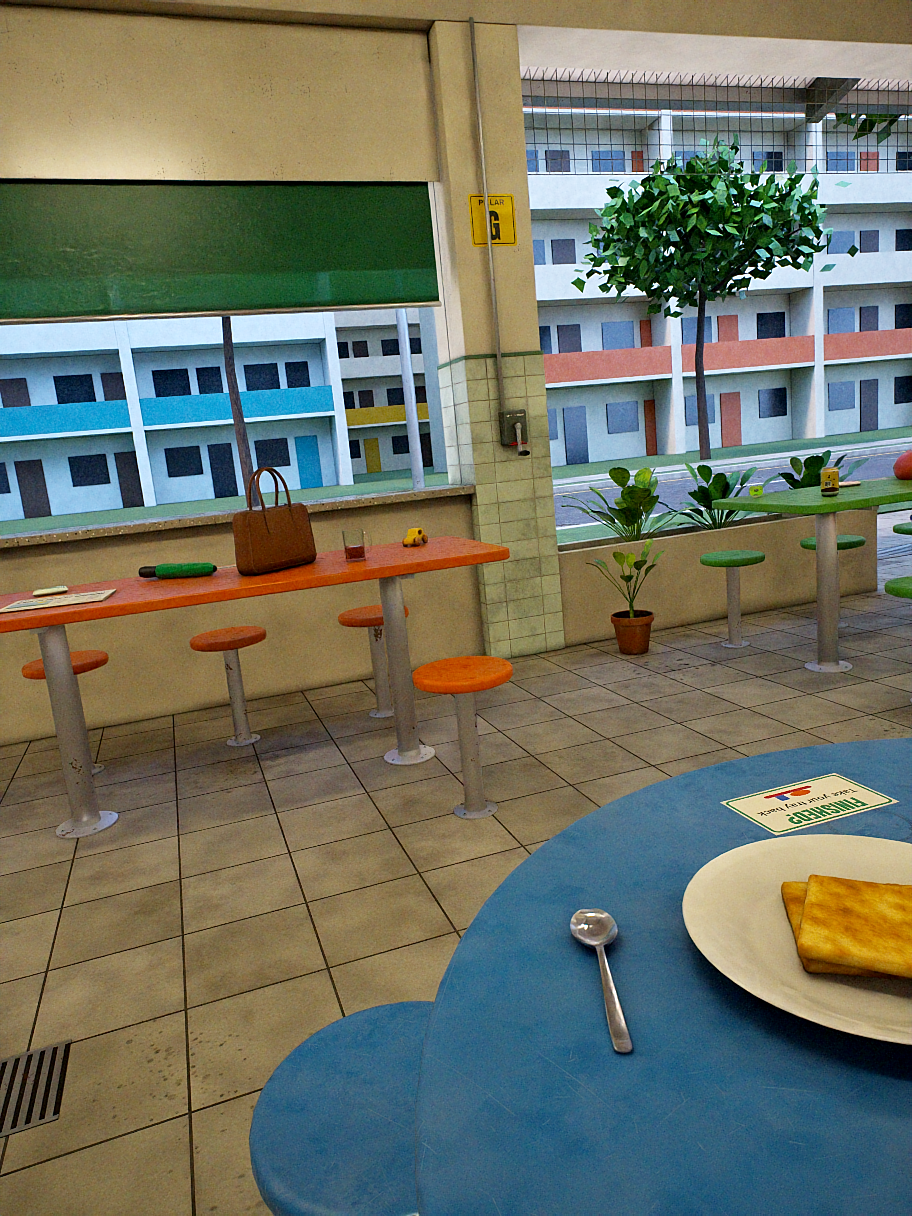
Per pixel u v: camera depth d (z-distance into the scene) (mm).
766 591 4784
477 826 2453
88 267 3568
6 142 3388
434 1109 449
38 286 3519
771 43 4350
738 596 4088
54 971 1944
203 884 2275
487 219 3912
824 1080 444
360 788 2820
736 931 560
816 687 3390
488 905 639
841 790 773
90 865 2458
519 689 3759
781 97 5417
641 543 4479
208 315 3734
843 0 4390
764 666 3741
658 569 4536
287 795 2823
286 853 2405
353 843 2425
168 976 1877
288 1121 847
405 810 2612
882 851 624
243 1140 1403
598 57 4293
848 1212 371
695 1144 412
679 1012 504
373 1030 966
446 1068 477
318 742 3321
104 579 3724
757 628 4423
